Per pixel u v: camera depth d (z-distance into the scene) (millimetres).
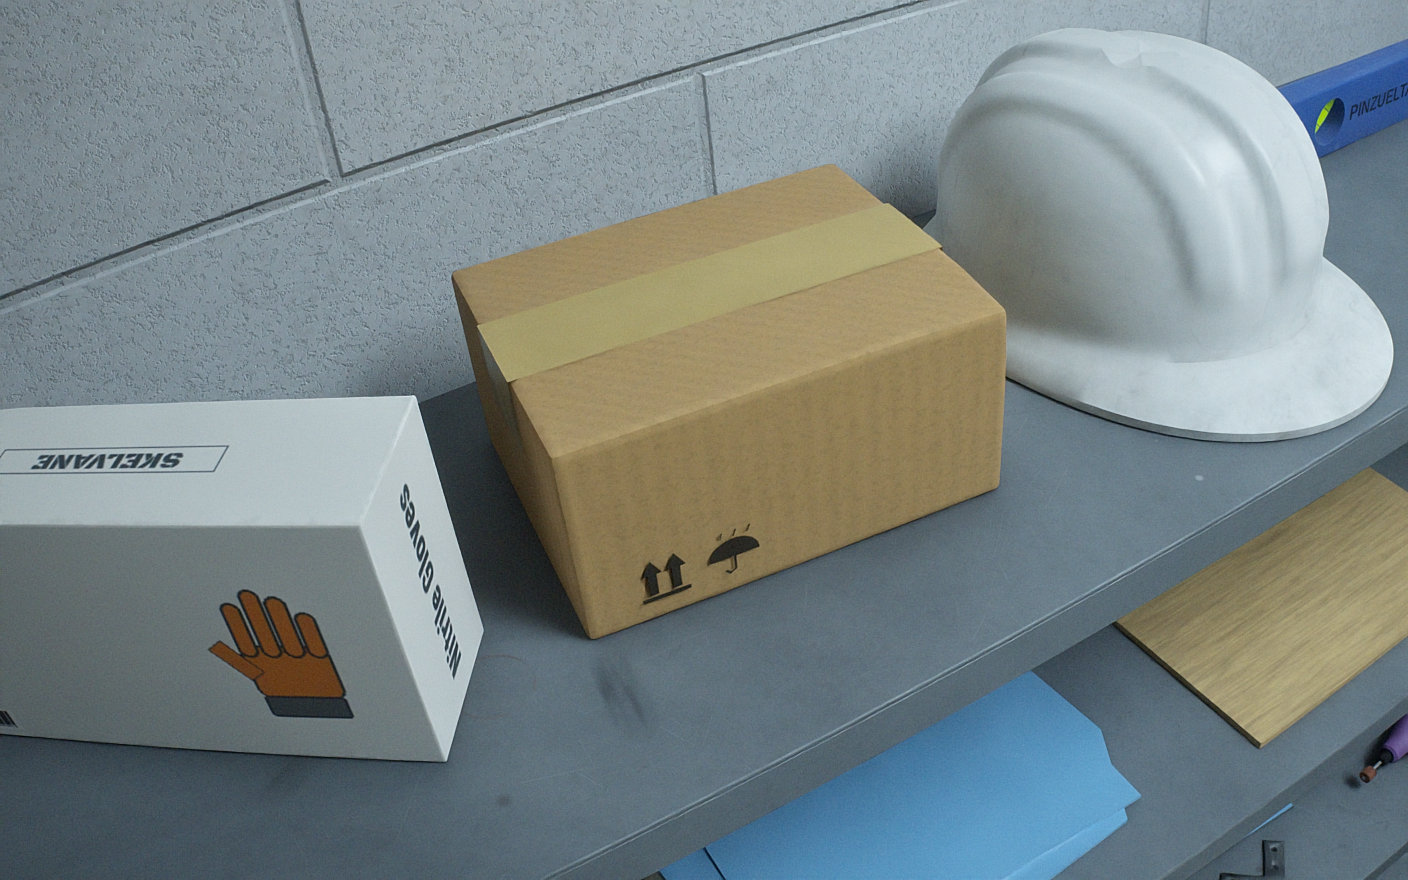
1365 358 613
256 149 588
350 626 440
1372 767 1120
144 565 431
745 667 512
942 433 545
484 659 528
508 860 448
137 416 473
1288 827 1115
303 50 575
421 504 468
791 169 751
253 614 441
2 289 557
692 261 572
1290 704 840
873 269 553
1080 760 827
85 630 456
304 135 596
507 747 490
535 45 632
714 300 544
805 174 630
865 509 551
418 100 616
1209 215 573
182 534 420
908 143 785
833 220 590
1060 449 600
